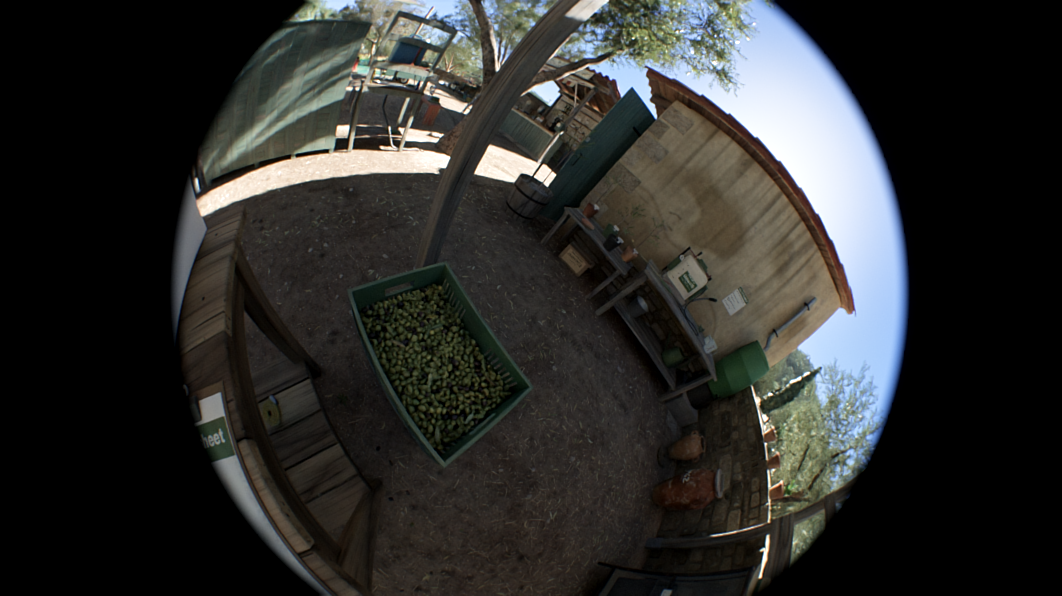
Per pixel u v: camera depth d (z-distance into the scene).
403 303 0.602
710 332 2.014
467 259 1.579
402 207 1.448
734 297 1.739
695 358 2.107
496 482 0.774
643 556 0.634
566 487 0.923
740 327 1.750
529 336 1.510
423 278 0.654
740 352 1.582
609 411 1.501
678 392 1.842
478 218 1.979
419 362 0.538
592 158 2.244
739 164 1.292
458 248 1.587
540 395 1.262
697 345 1.609
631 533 0.798
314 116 0.674
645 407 1.795
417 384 0.506
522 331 1.499
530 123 4.689
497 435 0.952
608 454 1.229
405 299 0.611
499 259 1.807
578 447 1.155
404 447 0.652
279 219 0.618
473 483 0.715
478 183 2.428
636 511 0.958
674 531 0.742
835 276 0.659
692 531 0.614
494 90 0.464
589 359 1.738
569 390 1.416
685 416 1.894
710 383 1.762
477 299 1.424
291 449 0.205
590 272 2.739
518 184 2.105
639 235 2.274
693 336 1.637
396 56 0.808
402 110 1.648
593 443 1.232
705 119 1.319
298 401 0.326
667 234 2.073
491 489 0.736
